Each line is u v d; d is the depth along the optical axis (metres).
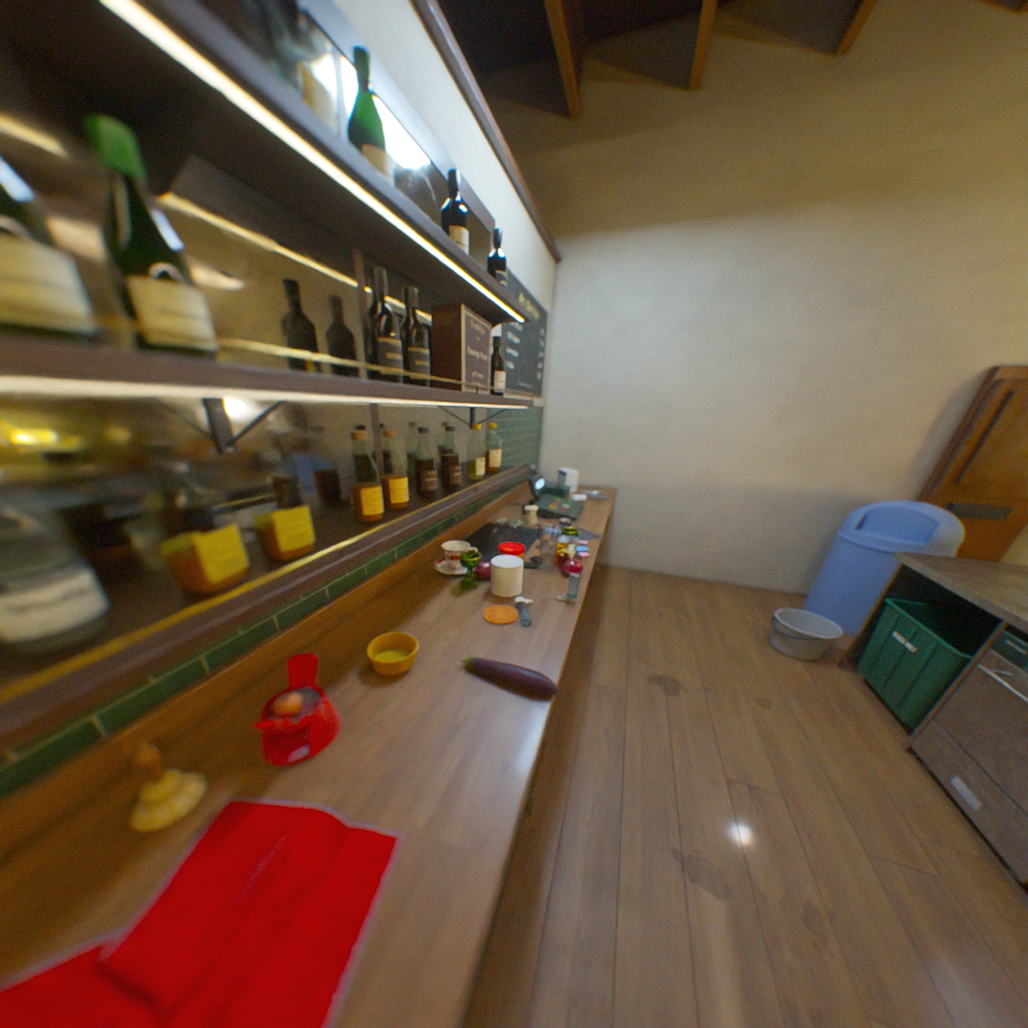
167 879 0.443
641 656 1.922
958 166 1.662
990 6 1.483
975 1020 0.779
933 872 1.032
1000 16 1.484
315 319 0.763
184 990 0.351
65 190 0.423
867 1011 0.788
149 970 0.362
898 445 2.114
